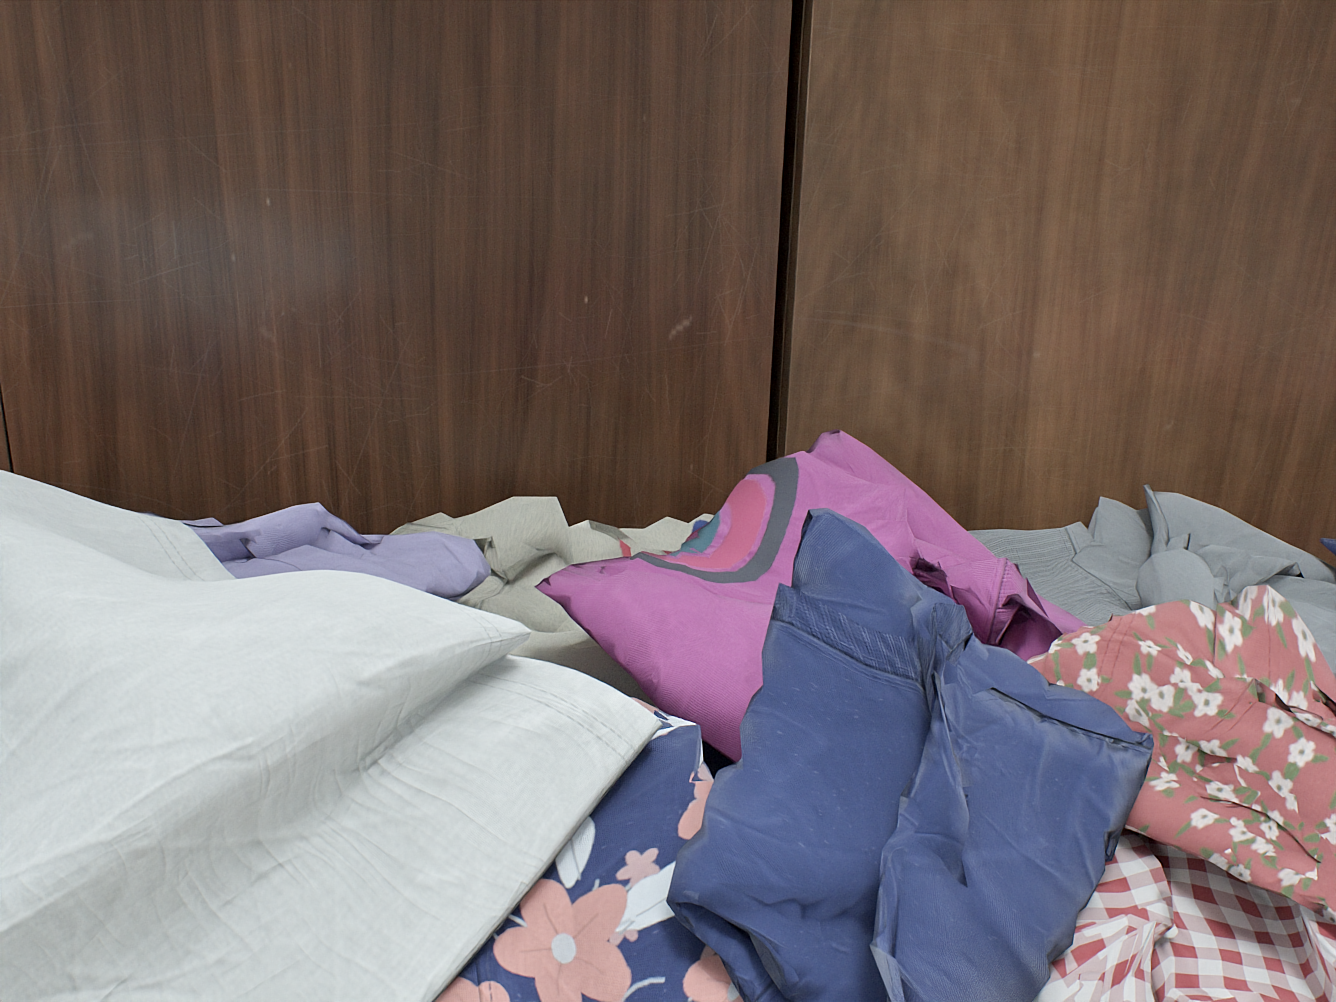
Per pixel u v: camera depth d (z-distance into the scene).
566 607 0.593
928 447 0.842
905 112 0.763
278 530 0.609
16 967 0.377
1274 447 0.905
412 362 0.746
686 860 0.454
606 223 0.745
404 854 0.445
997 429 0.849
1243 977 0.474
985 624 0.616
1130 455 0.880
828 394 0.813
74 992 0.390
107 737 0.401
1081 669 0.553
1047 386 0.847
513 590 0.665
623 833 0.468
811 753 0.484
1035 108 0.781
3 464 0.712
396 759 0.466
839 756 0.484
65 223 0.679
